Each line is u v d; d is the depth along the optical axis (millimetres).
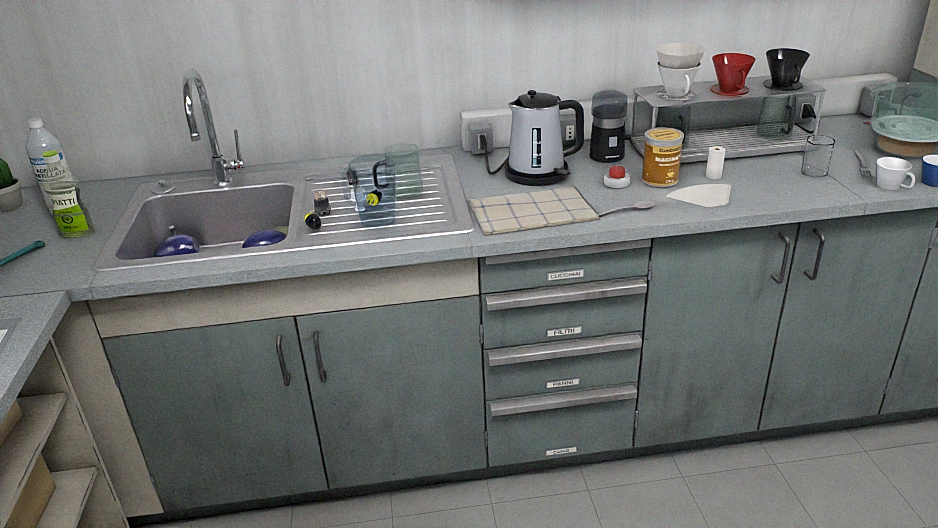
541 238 1825
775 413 2308
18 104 2127
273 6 2088
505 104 2322
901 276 2100
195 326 1874
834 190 1969
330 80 2212
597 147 2184
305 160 2320
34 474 1810
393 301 1915
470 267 1895
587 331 2049
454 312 1958
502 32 2209
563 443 2250
